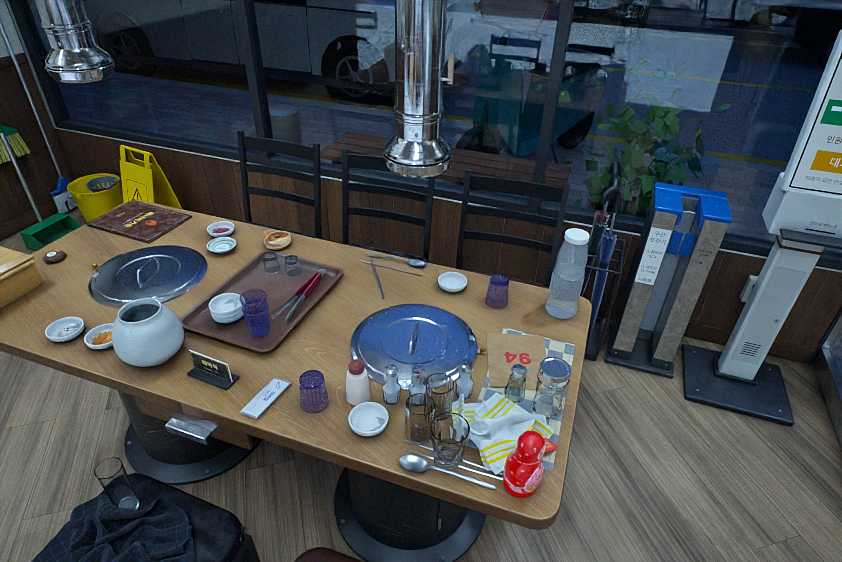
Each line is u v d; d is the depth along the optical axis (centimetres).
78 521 126.8
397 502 156.0
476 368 140.1
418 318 154.2
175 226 195.5
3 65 300.7
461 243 228.2
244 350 143.5
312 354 142.9
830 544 179.6
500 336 150.4
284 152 242.6
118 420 214.1
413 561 169.1
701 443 212.2
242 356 141.6
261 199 310.3
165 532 127.3
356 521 178.3
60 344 143.5
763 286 210.3
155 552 124.8
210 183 317.0
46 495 186.8
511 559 172.7
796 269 202.4
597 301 233.4
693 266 211.7
